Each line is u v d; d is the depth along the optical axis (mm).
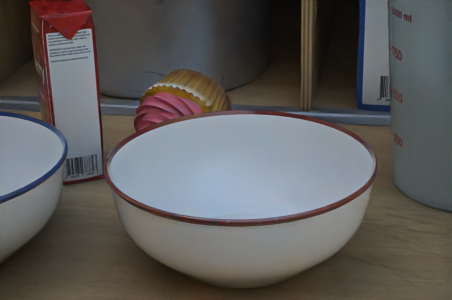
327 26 884
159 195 556
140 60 757
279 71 837
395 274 503
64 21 576
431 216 565
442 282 494
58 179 513
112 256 528
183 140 570
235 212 569
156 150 559
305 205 558
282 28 972
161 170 563
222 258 452
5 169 587
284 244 450
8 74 838
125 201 470
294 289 491
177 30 748
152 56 755
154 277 505
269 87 796
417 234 544
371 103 732
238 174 580
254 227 441
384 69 719
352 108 744
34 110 753
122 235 552
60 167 513
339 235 468
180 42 752
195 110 611
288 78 818
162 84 621
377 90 727
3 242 483
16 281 505
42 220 504
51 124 600
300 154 571
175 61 758
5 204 472
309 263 467
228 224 438
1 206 471
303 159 570
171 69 760
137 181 546
